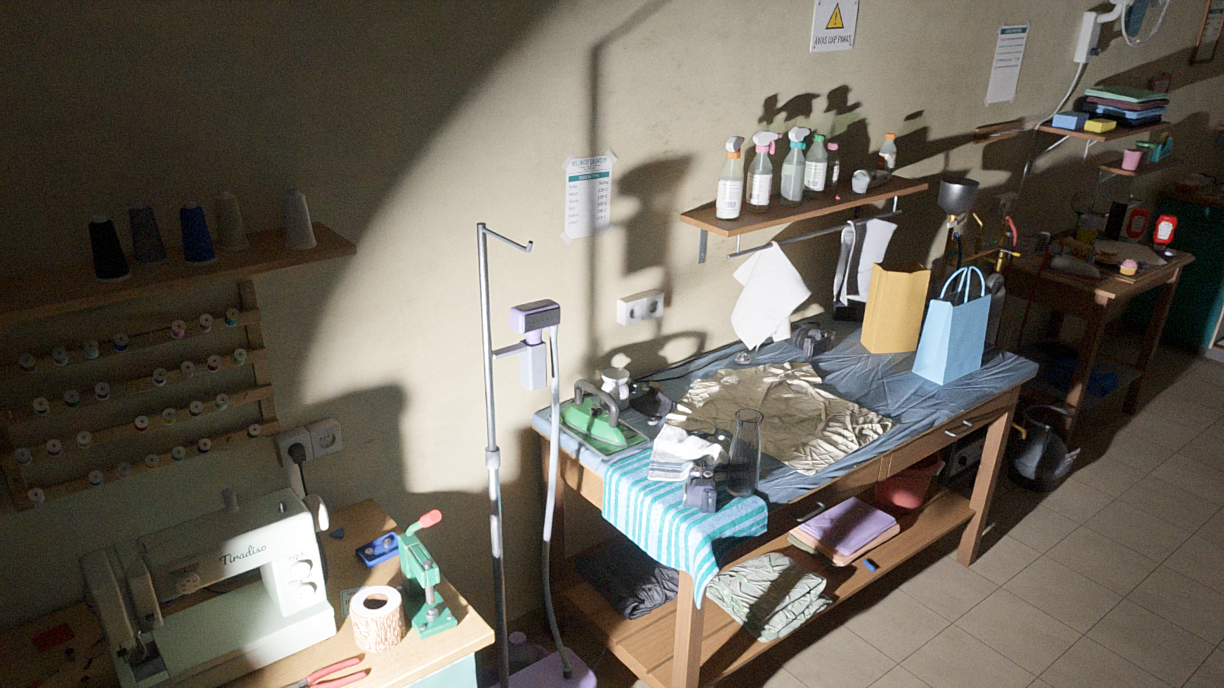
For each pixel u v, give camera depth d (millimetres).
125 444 1773
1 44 1408
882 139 2987
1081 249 3514
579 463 2346
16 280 1512
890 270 2781
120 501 1809
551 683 2336
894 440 2347
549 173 2181
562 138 2167
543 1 1995
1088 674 2673
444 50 1890
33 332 1593
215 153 1677
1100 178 4184
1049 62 3497
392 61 1828
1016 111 3474
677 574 2667
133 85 1548
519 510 2552
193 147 1649
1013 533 3316
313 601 1696
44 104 1475
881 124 2953
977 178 3474
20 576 1736
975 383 2640
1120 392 4392
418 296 2077
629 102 2255
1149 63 4076
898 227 3247
